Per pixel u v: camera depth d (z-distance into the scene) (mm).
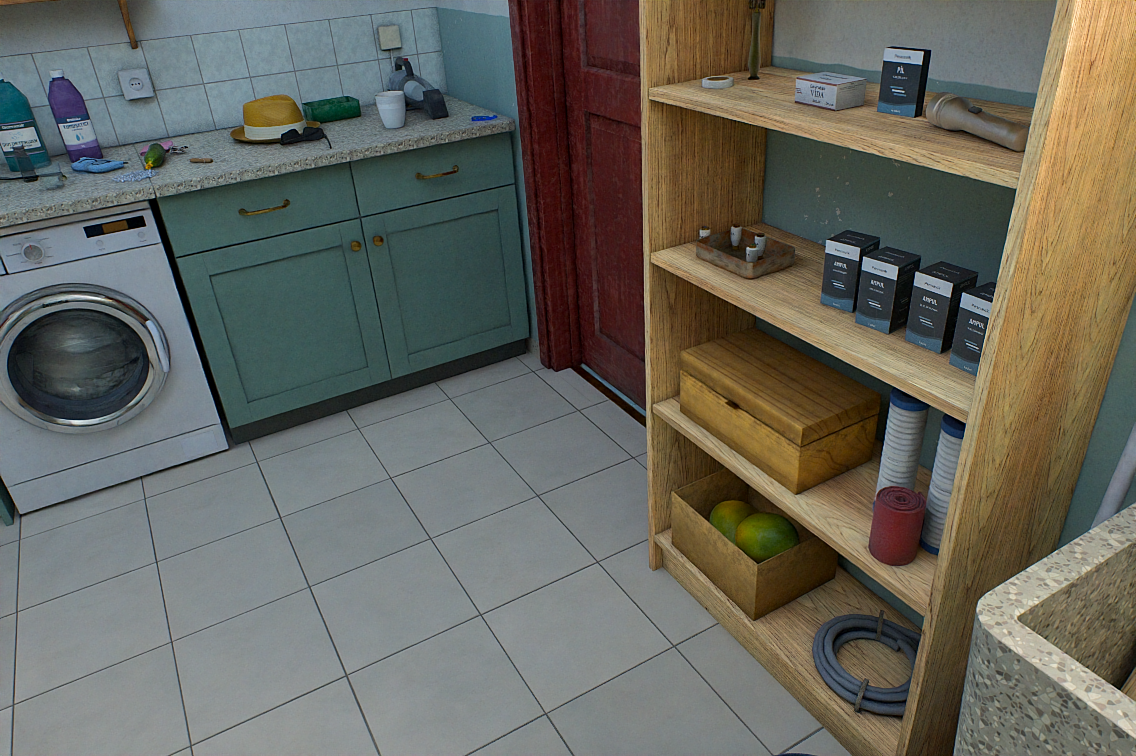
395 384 2911
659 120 1528
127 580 2161
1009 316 993
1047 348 1072
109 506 2451
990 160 968
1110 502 1131
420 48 2989
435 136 2517
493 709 1739
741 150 1656
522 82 2521
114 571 2195
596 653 1854
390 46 2911
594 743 1653
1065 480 1271
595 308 2828
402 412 2821
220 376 2531
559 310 2895
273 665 1880
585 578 2065
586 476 2440
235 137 2597
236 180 2282
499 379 2982
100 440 2443
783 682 1737
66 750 1714
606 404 2786
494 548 2184
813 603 1786
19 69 2430
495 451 2581
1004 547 1258
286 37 2753
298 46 2783
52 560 2250
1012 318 998
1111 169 973
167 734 1734
